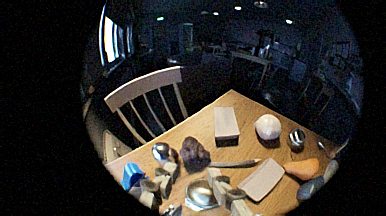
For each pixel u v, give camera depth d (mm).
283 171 78
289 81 2425
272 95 1039
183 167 112
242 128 226
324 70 812
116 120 283
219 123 208
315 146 107
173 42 3788
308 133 168
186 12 3183
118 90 142
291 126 216
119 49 710
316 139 128
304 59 2042
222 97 347
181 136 184
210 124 233
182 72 662
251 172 111
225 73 1024
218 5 2558
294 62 2376
